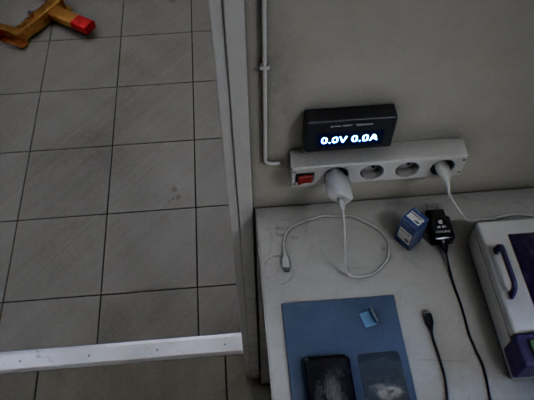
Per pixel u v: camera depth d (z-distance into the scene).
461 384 0.924
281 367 0.942
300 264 1.045
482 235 0.994
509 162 1.066
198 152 2.414
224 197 2.288
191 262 2.130
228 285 2.078
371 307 0.978
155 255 2.148
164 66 2.699
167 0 2.965
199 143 2.441
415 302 1.002
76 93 2.609
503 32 0.817
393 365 0.939
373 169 1.010
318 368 0.927
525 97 0.929
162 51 2.755
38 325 2.001
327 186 0.960
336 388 0.910
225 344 1.952
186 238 2.186
